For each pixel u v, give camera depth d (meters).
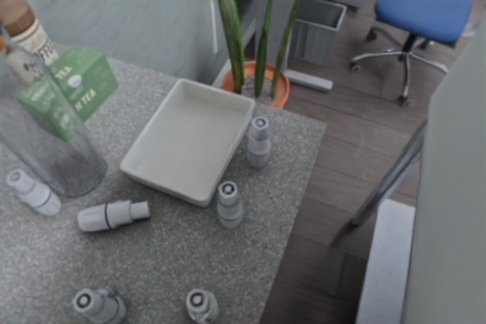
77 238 0.422
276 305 1.219
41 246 0.416
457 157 0.536
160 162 0.480
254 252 0.415
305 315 1.200
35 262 0.405
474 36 0.617
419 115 1.706
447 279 0.442
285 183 0.466
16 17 0.448
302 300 1.228
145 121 0.525
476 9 2.228
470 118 0.531
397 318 0.980
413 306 0.516
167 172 0.471
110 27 0.845
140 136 0.466
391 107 1.733
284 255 1.320
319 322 1.186
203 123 0.517
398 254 1.086
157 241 0.422
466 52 0.635
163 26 1.084
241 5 1.713
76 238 0.422
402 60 1.821
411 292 0.542
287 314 1.202
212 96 0.526
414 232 0.660
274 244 0.420
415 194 1.462
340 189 1.476
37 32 0.485
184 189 0.457
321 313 1.203
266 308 1.213
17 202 0.449
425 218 0.588
